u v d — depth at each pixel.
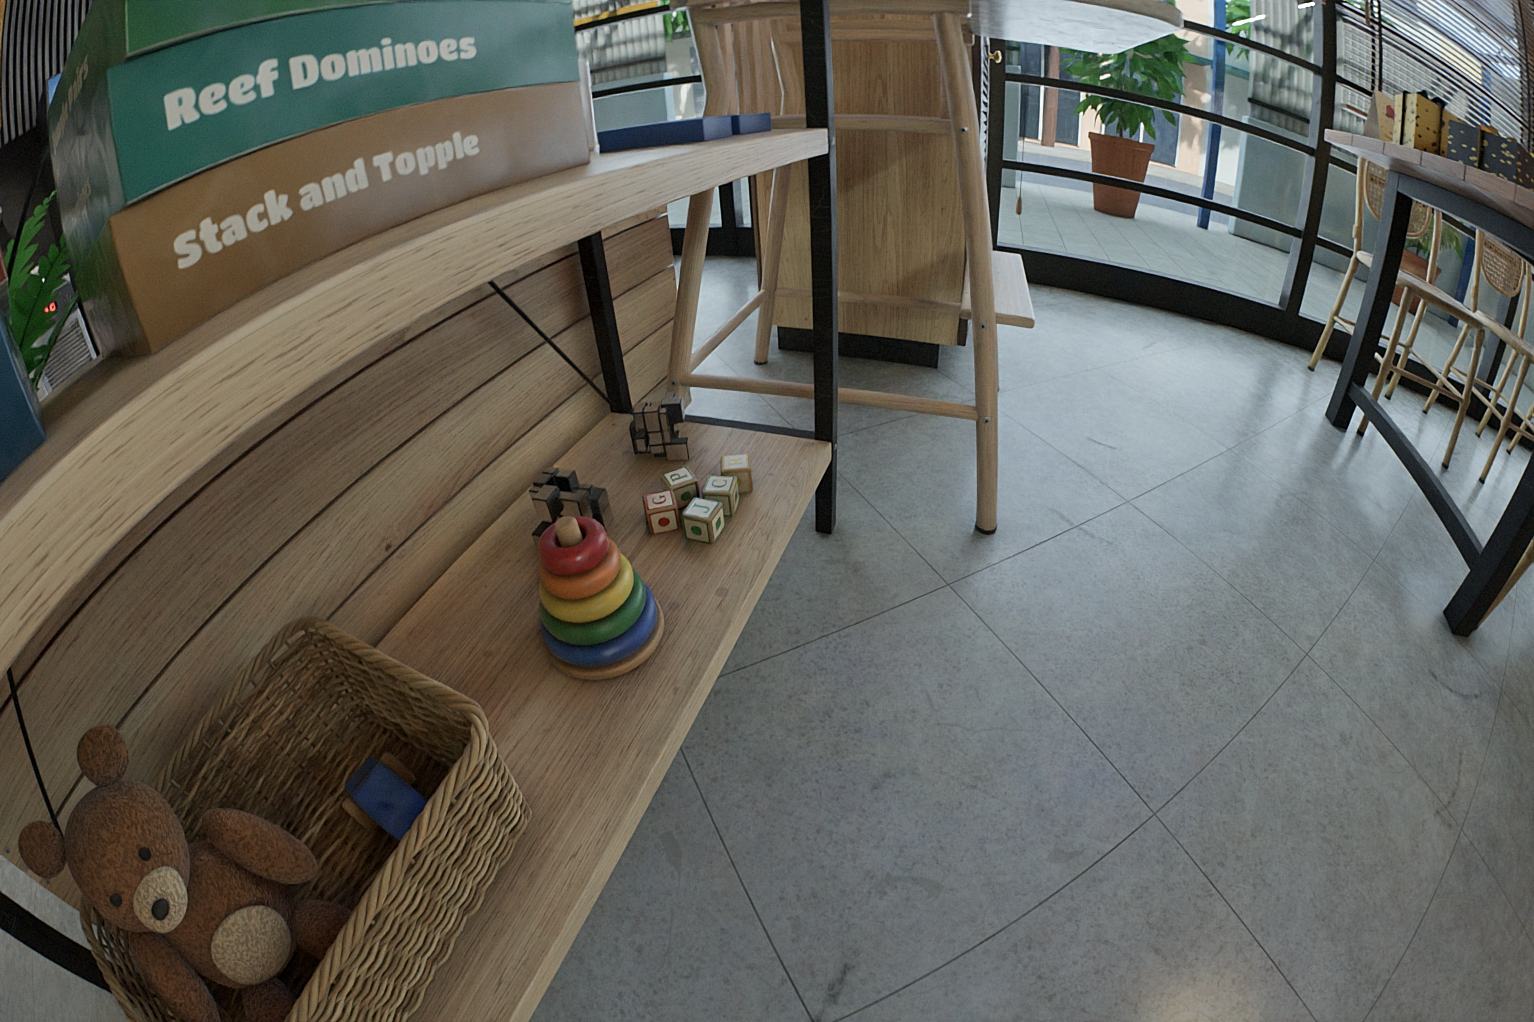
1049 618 0.720
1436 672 0.511
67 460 0.072
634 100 4.349
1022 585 0.769
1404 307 0.818
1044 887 0.460
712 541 0.625
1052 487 0.933
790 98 0.884
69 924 0.284
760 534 0.638
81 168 0.094
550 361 0.745
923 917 0.456
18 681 0.176
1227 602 0.701
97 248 0.109
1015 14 0.526
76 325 1.453
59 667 0.216
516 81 0.241
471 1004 0.281
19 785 0.158
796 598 0.781
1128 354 1.361
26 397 0.077
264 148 0.139
